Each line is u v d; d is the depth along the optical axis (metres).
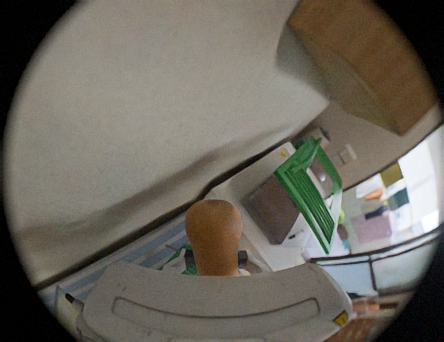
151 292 0.055
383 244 1.069
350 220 1.698
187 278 0.076
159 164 0.097
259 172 0.338
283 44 0.052
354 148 0.562
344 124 0.563
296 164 0.175
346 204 1.754
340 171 0.690
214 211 0.104
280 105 0.148
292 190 0.144
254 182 0.314
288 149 0.465
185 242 0.257
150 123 0.057
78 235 0.072
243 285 0.073
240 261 0.116
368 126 0.438
